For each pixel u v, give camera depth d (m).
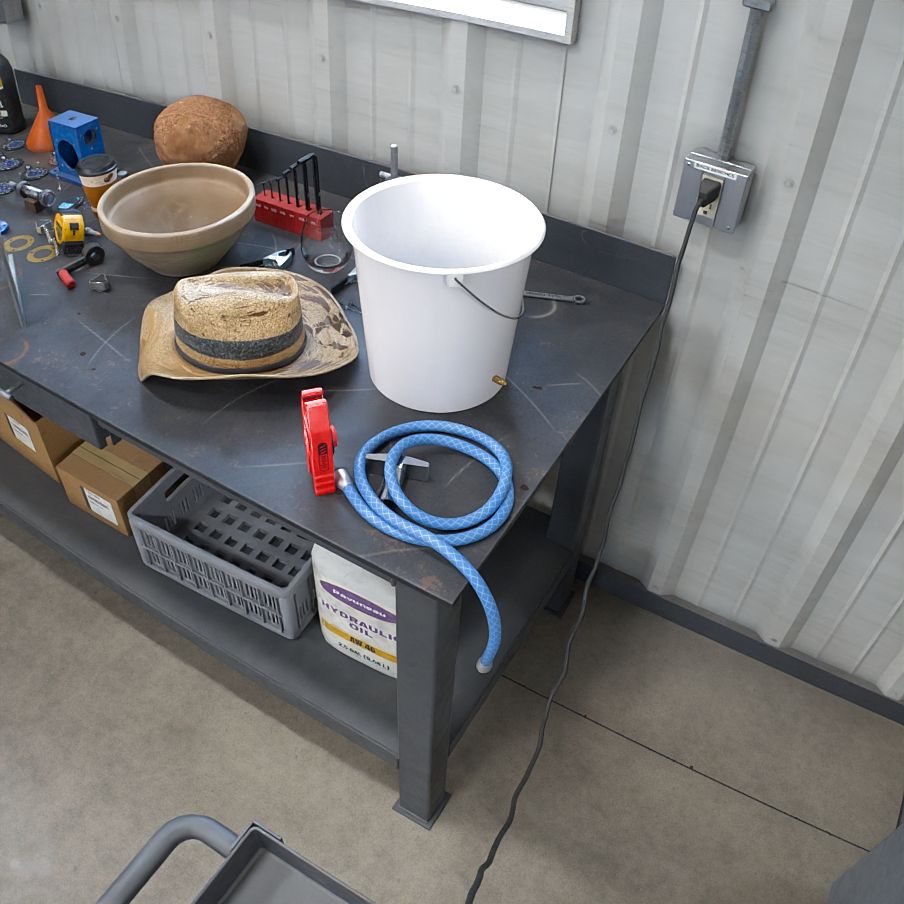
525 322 1.402
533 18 1.352
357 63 1.542
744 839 1.591
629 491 1.844
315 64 1.569
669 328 1.543
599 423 1.571
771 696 1.845
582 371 1.312
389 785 1.656
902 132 1.124
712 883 1.522
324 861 1.529
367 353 1.239
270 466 1.124
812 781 1.687
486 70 1.418
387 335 1.142
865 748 1.746
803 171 1.222
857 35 1.073
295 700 1.545
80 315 1.362
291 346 1.244
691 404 1.619
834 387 1.431
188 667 1.829
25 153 1.840
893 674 1.731
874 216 1.220
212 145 1.609
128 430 1.161
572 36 1.284
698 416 1.616
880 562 1.593
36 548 2.046
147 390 1.227
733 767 1.712
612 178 1.401
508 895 1.498
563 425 1.216
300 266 1.499
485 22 1.337
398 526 1.022
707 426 1.606
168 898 1.448
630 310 1.447
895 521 1.521
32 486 1.873
